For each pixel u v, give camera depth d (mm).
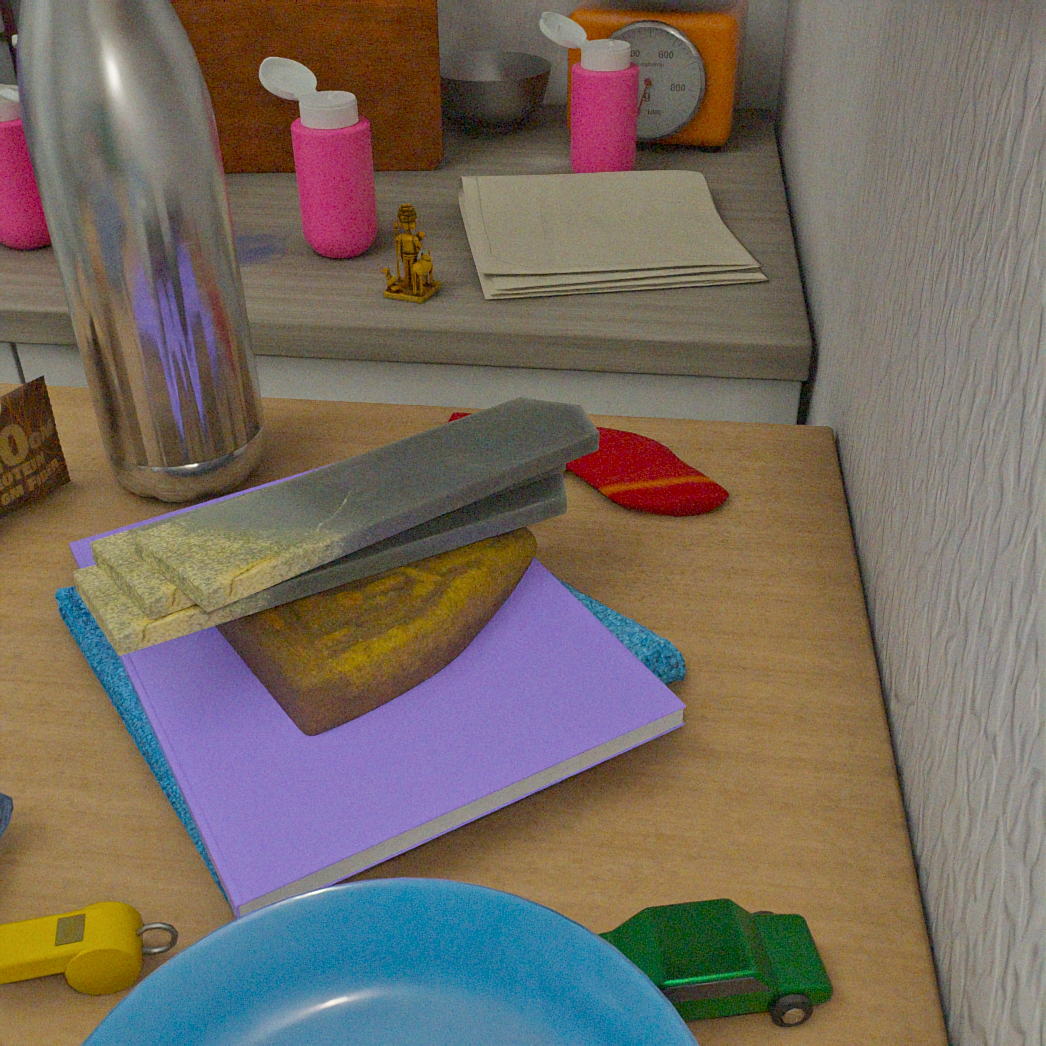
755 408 798
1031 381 323
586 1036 333
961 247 410
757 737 462
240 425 590
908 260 498
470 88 1102
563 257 856
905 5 543
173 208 519
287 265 872
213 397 571
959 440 396
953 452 403
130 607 416
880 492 528
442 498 453
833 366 696
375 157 1047
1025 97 346
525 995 344
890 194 549
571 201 932
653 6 1056
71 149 497
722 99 1058
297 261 879
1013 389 339
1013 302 344
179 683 454
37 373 852
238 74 1006
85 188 506
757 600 534
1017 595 324
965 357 395
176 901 400
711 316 791
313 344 799
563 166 1063
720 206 971
